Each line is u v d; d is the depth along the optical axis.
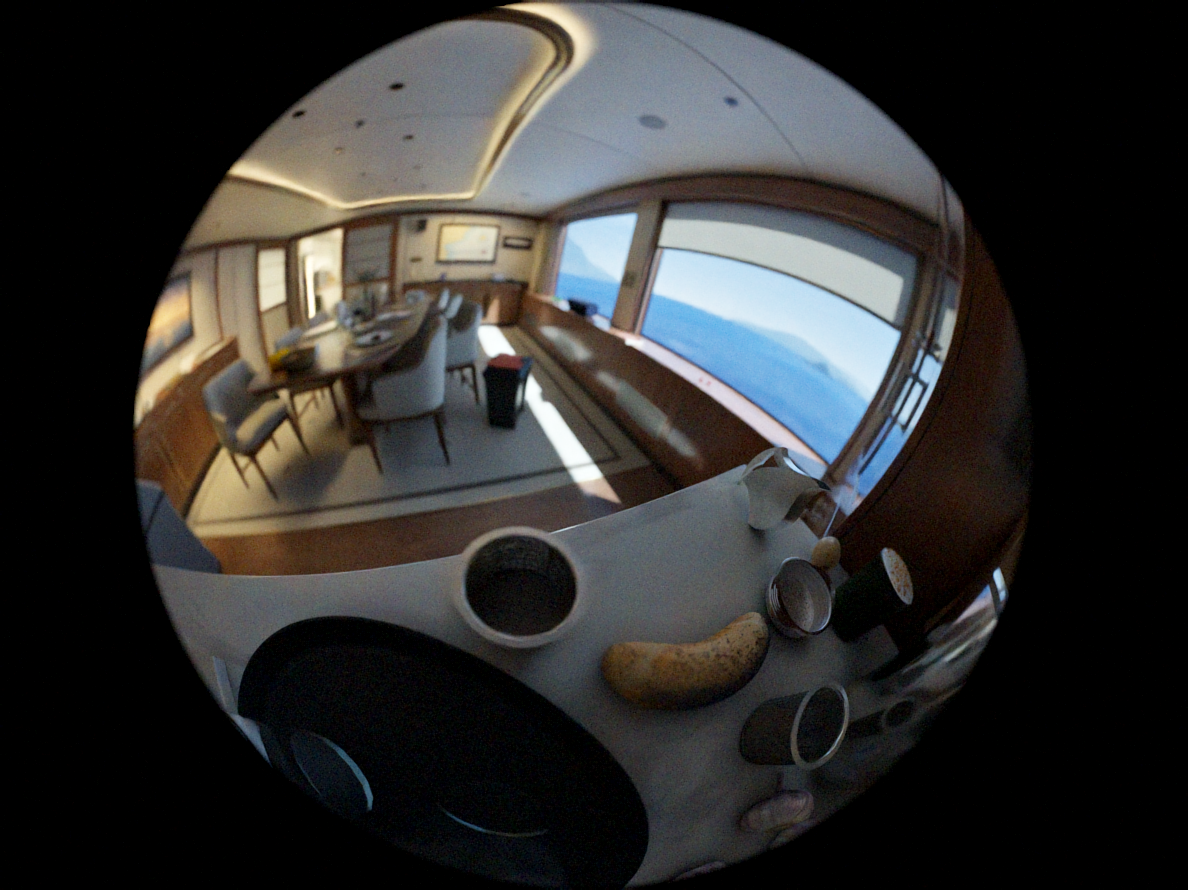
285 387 0.577
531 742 0.083
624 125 0.611
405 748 0.051
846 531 0.244
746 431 1.144
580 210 2.205
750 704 0.107
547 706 0.098
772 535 0.270
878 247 0.384
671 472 1.662
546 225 3.098
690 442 1.488
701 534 0.258
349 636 0.096
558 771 0.067
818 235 0.651
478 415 1.924
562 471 1.626
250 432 0.578
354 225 1.875
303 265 1.852
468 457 1.546
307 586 0.109
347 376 1.139
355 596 0.127
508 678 0.108
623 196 1.602
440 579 0.168
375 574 0.149
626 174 1.287
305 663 0.059
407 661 0.106
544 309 3.141
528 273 3.983
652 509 0.277
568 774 0.066
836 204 0.406
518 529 0.159
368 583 0.141
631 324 2.094
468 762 0.059
